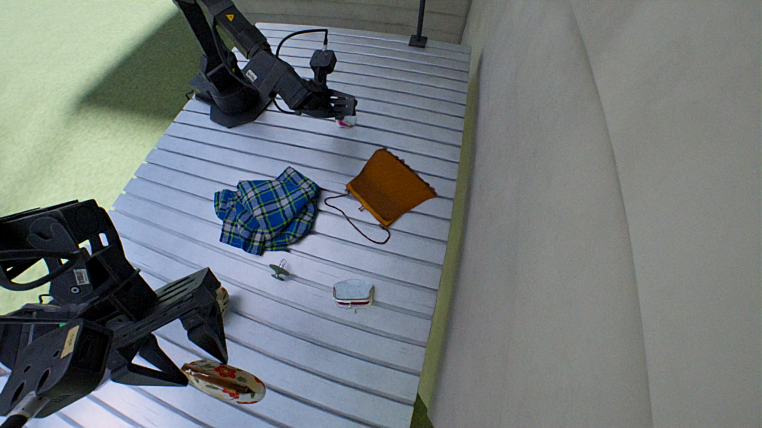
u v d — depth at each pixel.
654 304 0.108
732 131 0.092
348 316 0.473
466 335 0.363
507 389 0.213
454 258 0.618
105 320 0.163
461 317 0.432
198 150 0.667
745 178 0.084
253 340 0.454
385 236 0.543
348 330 0.461
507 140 0.418
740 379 0.071
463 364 0.340
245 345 0.460
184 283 0.233
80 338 0.135
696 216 0.099
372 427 0.388
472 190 0.590
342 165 0.626
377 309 0.477
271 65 0.399
